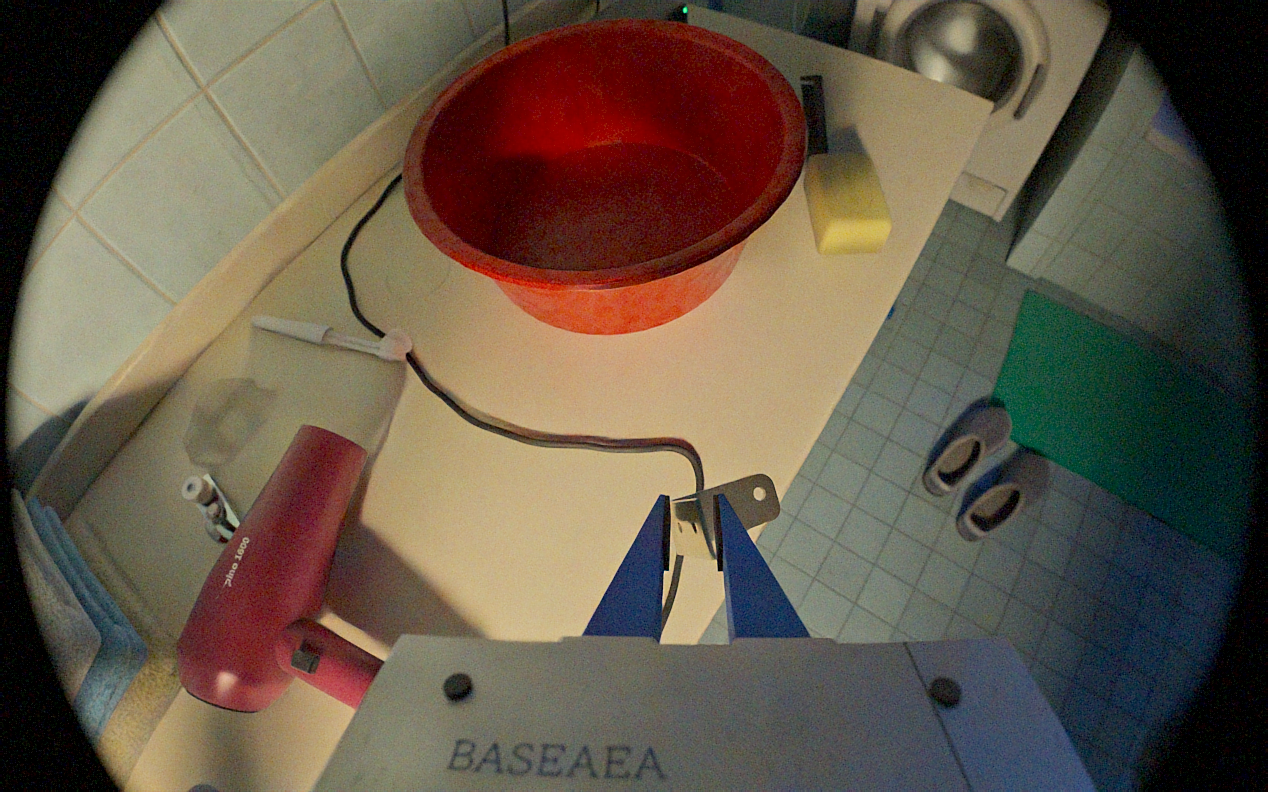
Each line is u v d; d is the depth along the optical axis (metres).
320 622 0.389
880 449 1.317
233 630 0.315
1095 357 1.365
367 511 0.424
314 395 0.475
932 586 1.172
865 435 1.335
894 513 1.248
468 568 0.398
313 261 0.547
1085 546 1.170
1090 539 1.175
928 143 0.547
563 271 0.362
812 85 0.595
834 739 0.094
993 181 1.479
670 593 0.374
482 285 0.511
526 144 0.543
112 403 0.446
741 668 0.111
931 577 1.180
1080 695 1.040
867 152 0.546
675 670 0.111
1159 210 1.126
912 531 1.227
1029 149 1.342
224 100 0.424
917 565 1.194
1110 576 1.135
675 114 0.534
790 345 0.455
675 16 0.633
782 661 0.112
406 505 0.423
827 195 0.468
